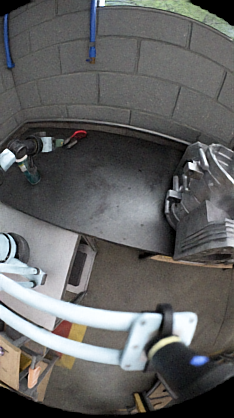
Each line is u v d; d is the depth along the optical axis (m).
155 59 0.309
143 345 0.057
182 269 1.232
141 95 0.493
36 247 0.448
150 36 0.207
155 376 0.442
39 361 0.416
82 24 0.173
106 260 1.295
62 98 0.583
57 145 0.434
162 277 1.199
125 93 0.505
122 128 0.695
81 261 1.054
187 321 0.065
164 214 0.478
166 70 0.341
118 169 0.582
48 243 0.460
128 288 1.149
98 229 0.444
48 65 0.388
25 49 0.255
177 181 0.438
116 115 0.630
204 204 0.267
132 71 0.393
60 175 0.557
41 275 0.324
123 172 0.574
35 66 0.381
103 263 1.278
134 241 0.426
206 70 0.253
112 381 0.438
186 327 0.062
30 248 0.443
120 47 0.291
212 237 0.209
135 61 0.345
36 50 0.285
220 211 0.250
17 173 0.565
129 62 0.355
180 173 0.469
